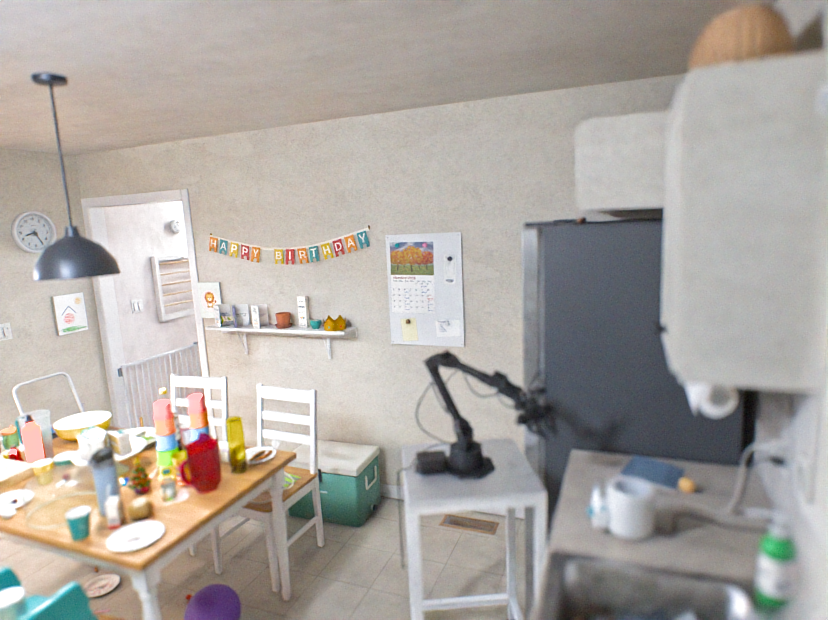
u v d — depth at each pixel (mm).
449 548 2978
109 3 1470
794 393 1422
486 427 3231
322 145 3307
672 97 2570
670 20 1813
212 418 3351
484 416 3223
